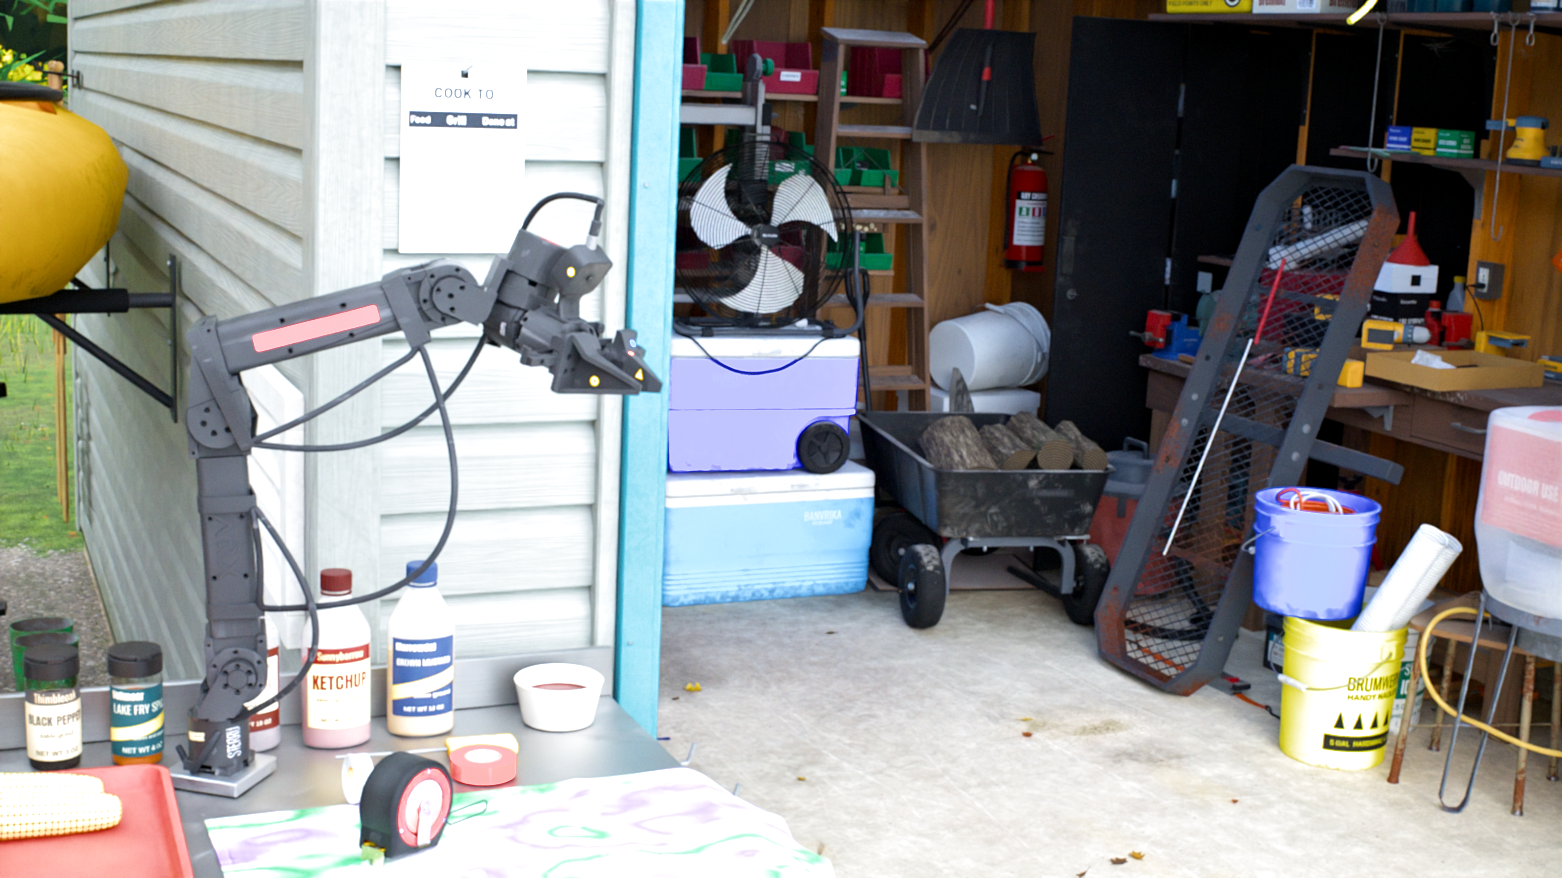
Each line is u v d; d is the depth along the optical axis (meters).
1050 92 7.199
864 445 6.236
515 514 2.192
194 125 3.084
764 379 5.713
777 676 5.116
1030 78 6.392
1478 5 4.713
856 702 4.931
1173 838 4.110
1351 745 4.549
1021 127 6.432
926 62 6.574
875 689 5.034
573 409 2.184
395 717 2.023
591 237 1.796
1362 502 4.705
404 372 2.094
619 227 2.145
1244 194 6.466
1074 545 5.739
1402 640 4.524
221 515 1.805
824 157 6.270
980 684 5.123
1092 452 5.575
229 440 1.777
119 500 4.553
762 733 4.667
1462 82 5.563
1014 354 6.683
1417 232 5.770
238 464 1.800
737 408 5.708
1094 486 5.559
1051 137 6.952
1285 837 4.137
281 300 2.275
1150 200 6.215
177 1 3.276
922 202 6.399
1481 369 4.894
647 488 2.207
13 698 1.918
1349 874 3.947
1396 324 5.244
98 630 5.222
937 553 5.553
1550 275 5.283
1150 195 6.211
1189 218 6.289
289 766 1.925
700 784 1.925
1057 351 6.179
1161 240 6.263
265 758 1.900
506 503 2.172
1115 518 5.907
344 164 2.011
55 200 2.691
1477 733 4.876
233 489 1.803
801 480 5.805
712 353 5.651
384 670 2.077
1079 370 6.229
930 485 5.529
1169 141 6.201
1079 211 6.110
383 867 1.688
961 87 6.303
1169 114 6.181
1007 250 6.978
